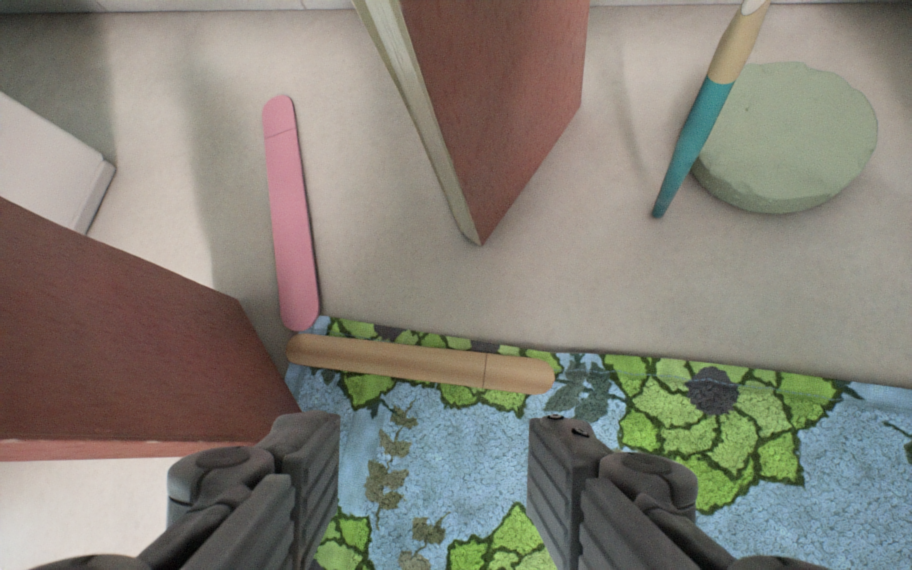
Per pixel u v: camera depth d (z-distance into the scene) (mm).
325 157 306
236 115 335
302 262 277
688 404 212
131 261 214
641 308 234
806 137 225
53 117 376
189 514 59
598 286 242
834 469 194
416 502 224
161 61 371
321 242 286
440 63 143
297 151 307
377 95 314
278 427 92
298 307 267
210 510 57
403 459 231
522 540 209
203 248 303
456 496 221
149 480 260
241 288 287
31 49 412
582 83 260
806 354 213
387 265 271
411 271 267
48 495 269
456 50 147
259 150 320
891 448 192
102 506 260
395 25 124
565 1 191
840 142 221
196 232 308
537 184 268
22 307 143
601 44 290
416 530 220
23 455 119
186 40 373
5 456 116
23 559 260
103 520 258
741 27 126
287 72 338
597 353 232
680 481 70
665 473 72
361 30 336
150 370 171
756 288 226
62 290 163
